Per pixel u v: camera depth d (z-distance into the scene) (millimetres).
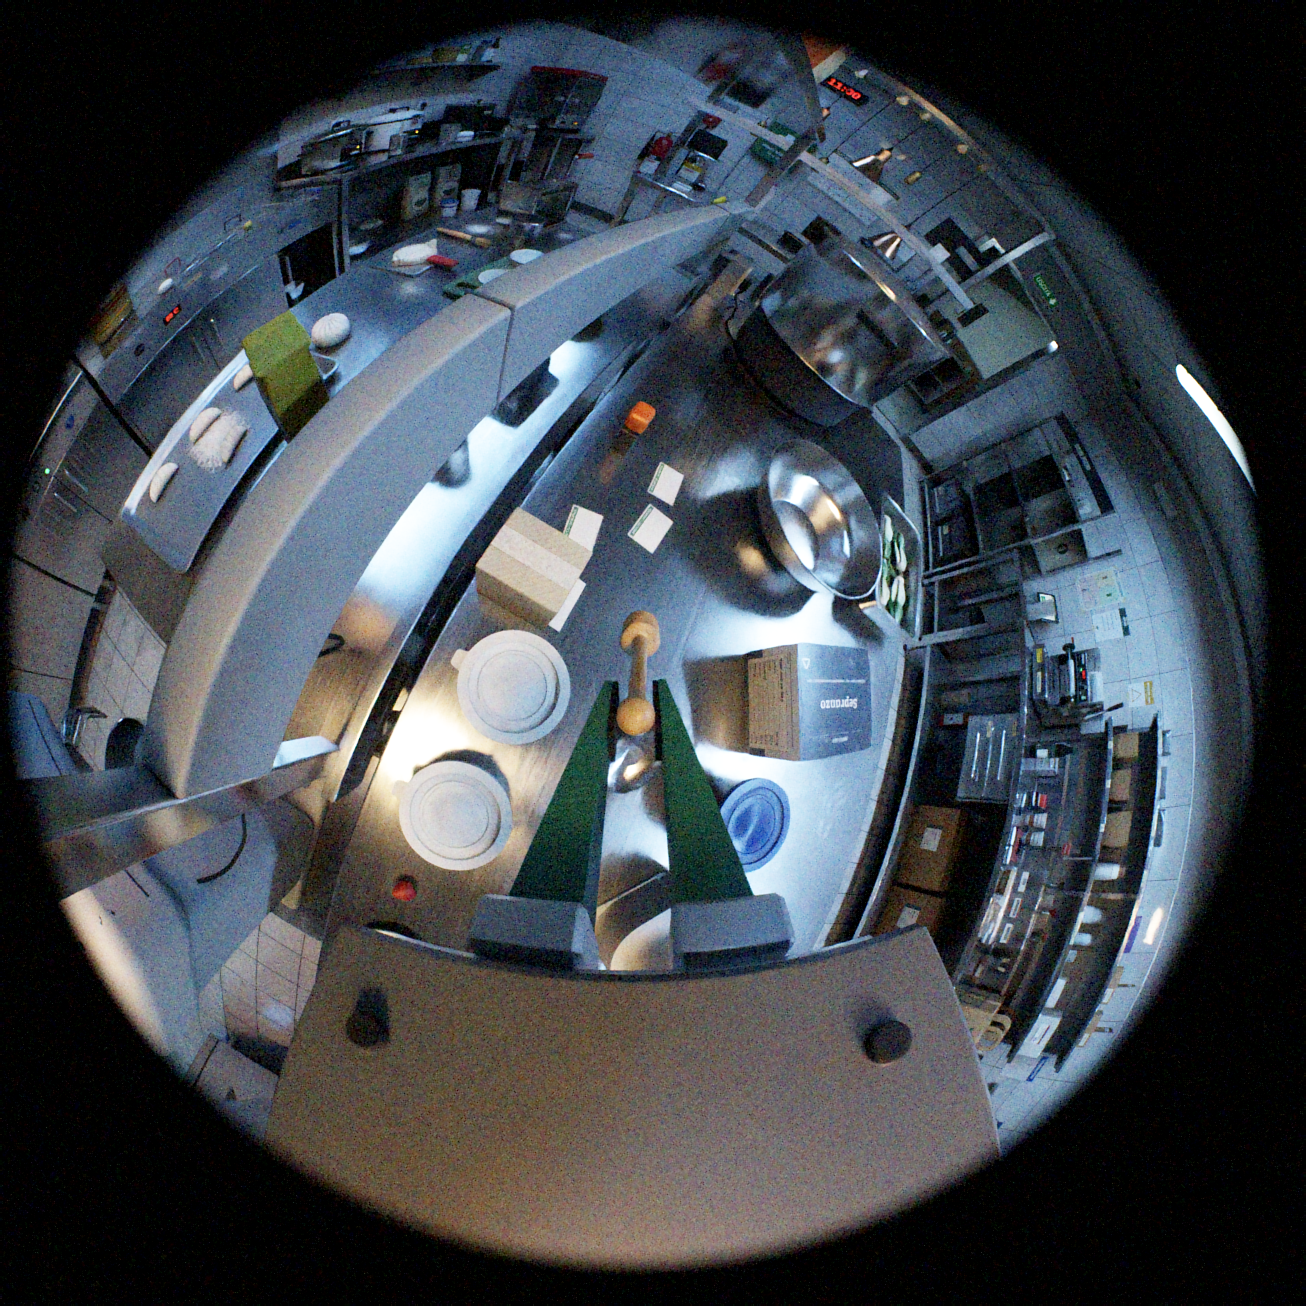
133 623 572
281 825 392
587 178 1526
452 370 162
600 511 480
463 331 152
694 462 559
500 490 401
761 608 560
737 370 661
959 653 2327
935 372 3120
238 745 116
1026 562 1909
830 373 536
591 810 80
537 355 256
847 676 466
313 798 503
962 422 2350
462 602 396
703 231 349
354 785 340
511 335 192
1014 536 2002
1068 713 1178
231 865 214
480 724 329
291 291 703
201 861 185
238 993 446
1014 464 2159
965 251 631
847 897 1707
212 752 94
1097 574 1266
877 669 666
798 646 435
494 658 346
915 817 1706
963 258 674
